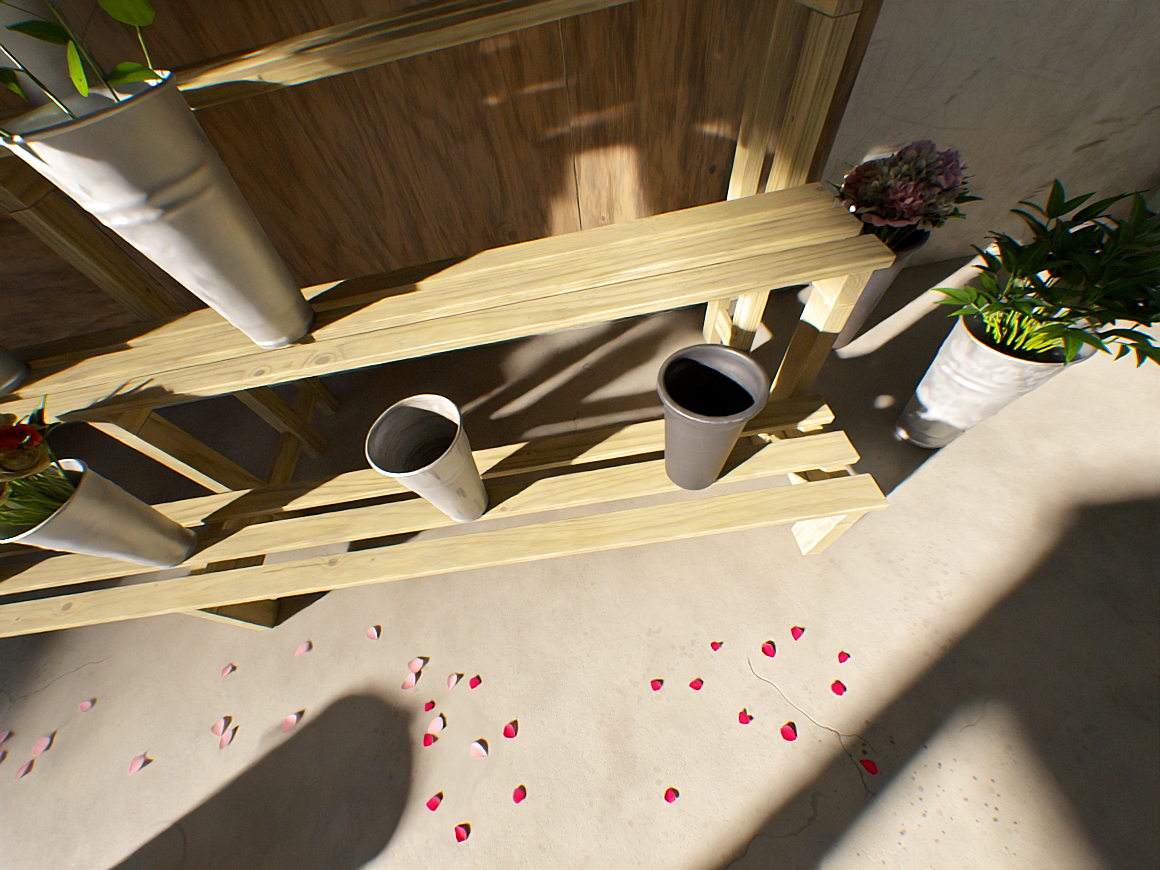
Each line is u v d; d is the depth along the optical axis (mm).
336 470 1241
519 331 635
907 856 625
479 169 991
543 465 839
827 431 1053
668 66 866
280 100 853
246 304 622
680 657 821
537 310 646
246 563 958
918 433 965
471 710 827
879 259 589
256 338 684
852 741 709
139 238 516
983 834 625
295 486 909
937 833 634
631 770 734
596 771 741
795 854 645
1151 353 629
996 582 808
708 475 697
